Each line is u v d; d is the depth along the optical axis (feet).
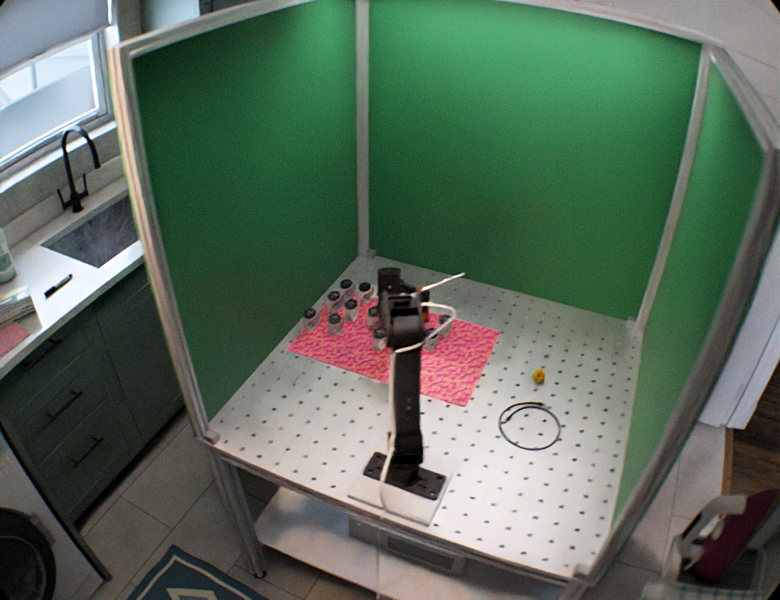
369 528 5.785
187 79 3.573
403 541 5.662
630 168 5.227
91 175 7.615
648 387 4.510
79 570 5.490
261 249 5.042
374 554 5.873
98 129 7.768
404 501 4.273
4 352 4.956
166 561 6.378
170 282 3.862
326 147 5.637
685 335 3.485
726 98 3.379
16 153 6.621
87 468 6.455
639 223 5.487
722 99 3.544
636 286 5.872
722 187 3.208
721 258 2.896
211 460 4.973
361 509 4.285
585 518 4.169
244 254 4.814
